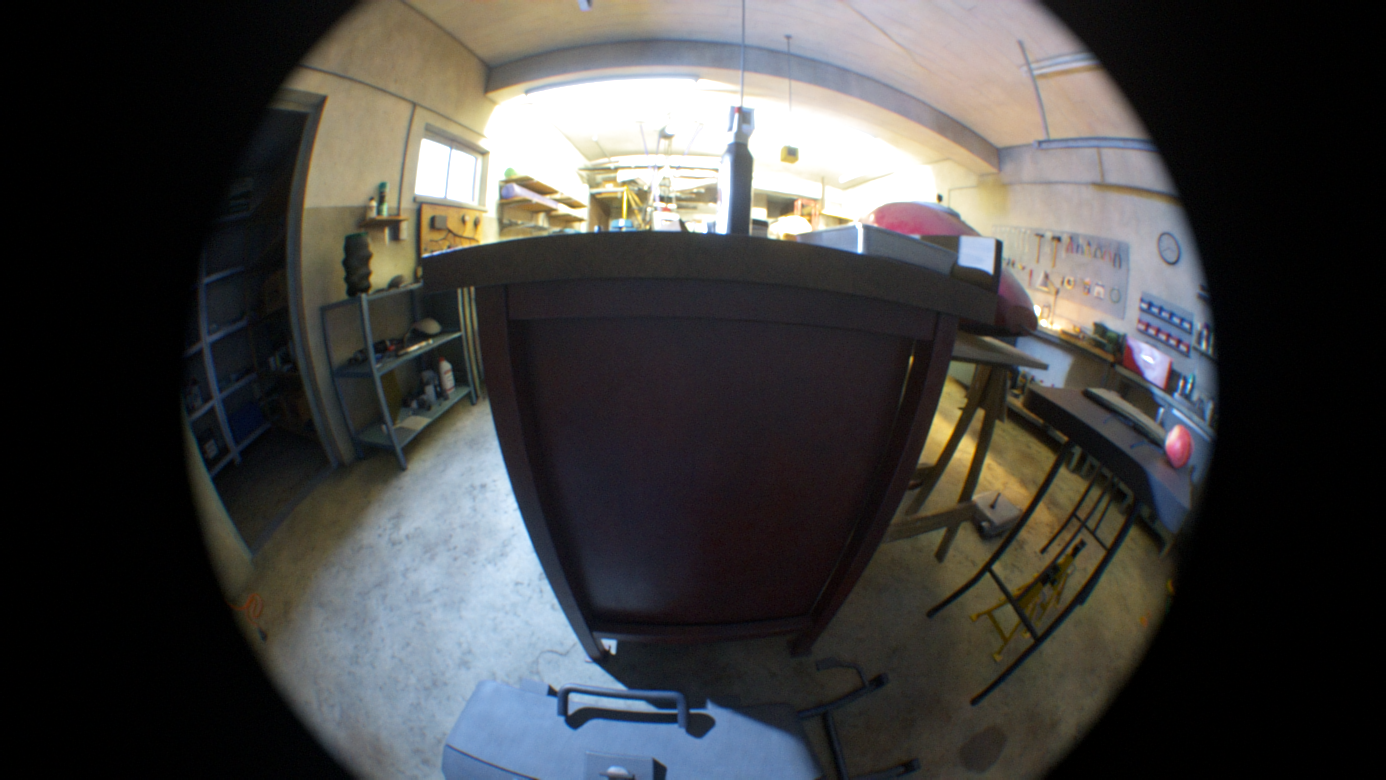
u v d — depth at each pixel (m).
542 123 2.753
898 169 3.707
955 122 1.728
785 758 0.191
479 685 0.241
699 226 7.267
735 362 0.362
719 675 0.581
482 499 1.071
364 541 0.668
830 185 5.662
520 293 0.283
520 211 2.893
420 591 0.610
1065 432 0.306
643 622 0.570
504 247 0.233
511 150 2.306
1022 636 0.436
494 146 2.015
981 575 0.537
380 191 0.932
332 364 0.864
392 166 0.977
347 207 0.758
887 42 1.056
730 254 0.251
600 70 1.611
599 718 0.243
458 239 1.893
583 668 0.561
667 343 0.350
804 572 0.525
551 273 0.247
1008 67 0.583
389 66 0.468
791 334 0.353
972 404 0.804
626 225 1.338
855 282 0.263
